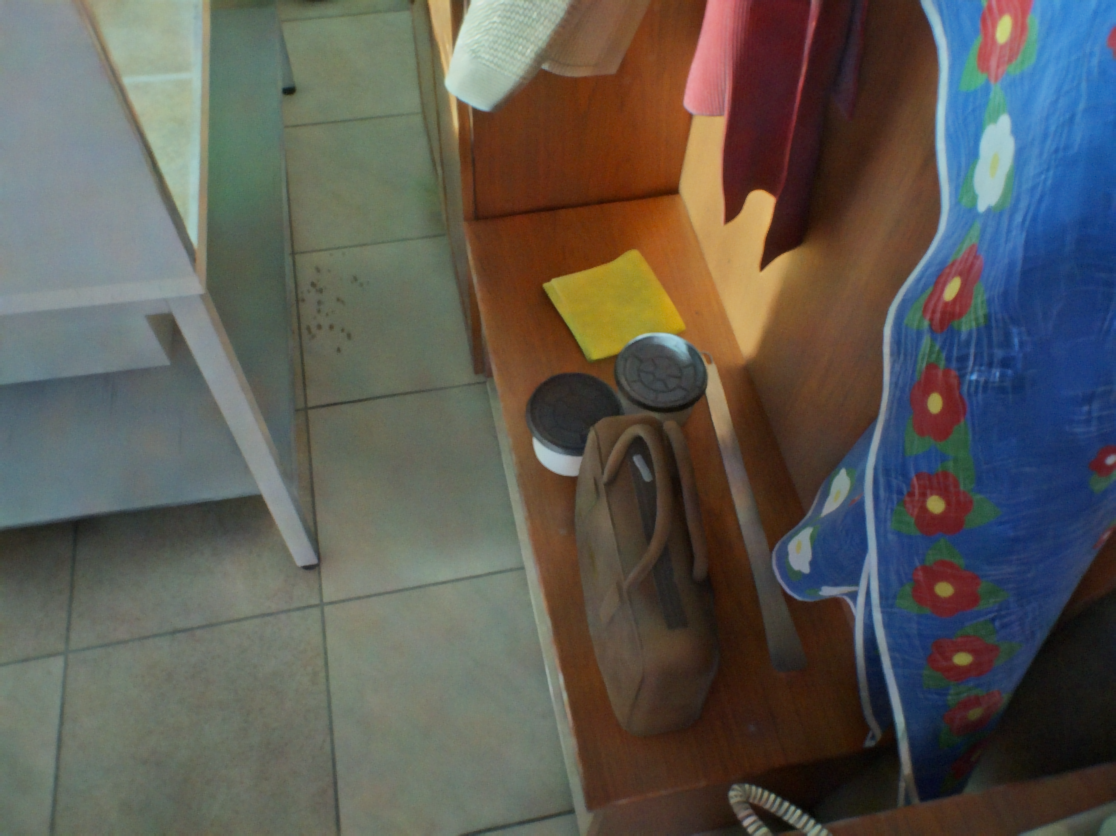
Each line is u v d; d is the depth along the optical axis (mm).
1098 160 395
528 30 927
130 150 811
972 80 482
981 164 483
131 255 910
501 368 1245
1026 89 435
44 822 1374
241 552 1609
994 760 858
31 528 1621
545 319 1292
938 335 495
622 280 1320
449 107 1345
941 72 507
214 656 1511
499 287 1320
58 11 700
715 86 881
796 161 896
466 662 1519
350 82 2282
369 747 1443
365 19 2416
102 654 1508
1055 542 514
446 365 1837
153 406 1491
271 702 1475
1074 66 402
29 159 802
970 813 604
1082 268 415
